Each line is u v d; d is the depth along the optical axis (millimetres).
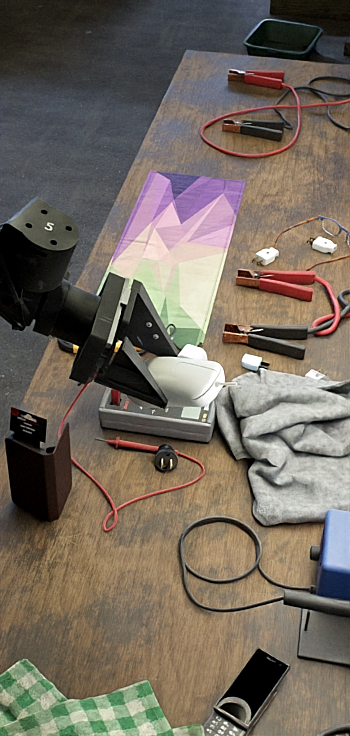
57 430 1455
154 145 2191
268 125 2252
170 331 1652
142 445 1421
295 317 1693
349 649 1162
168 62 4879
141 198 2002
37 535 1296
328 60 4949
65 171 3964
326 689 1126
